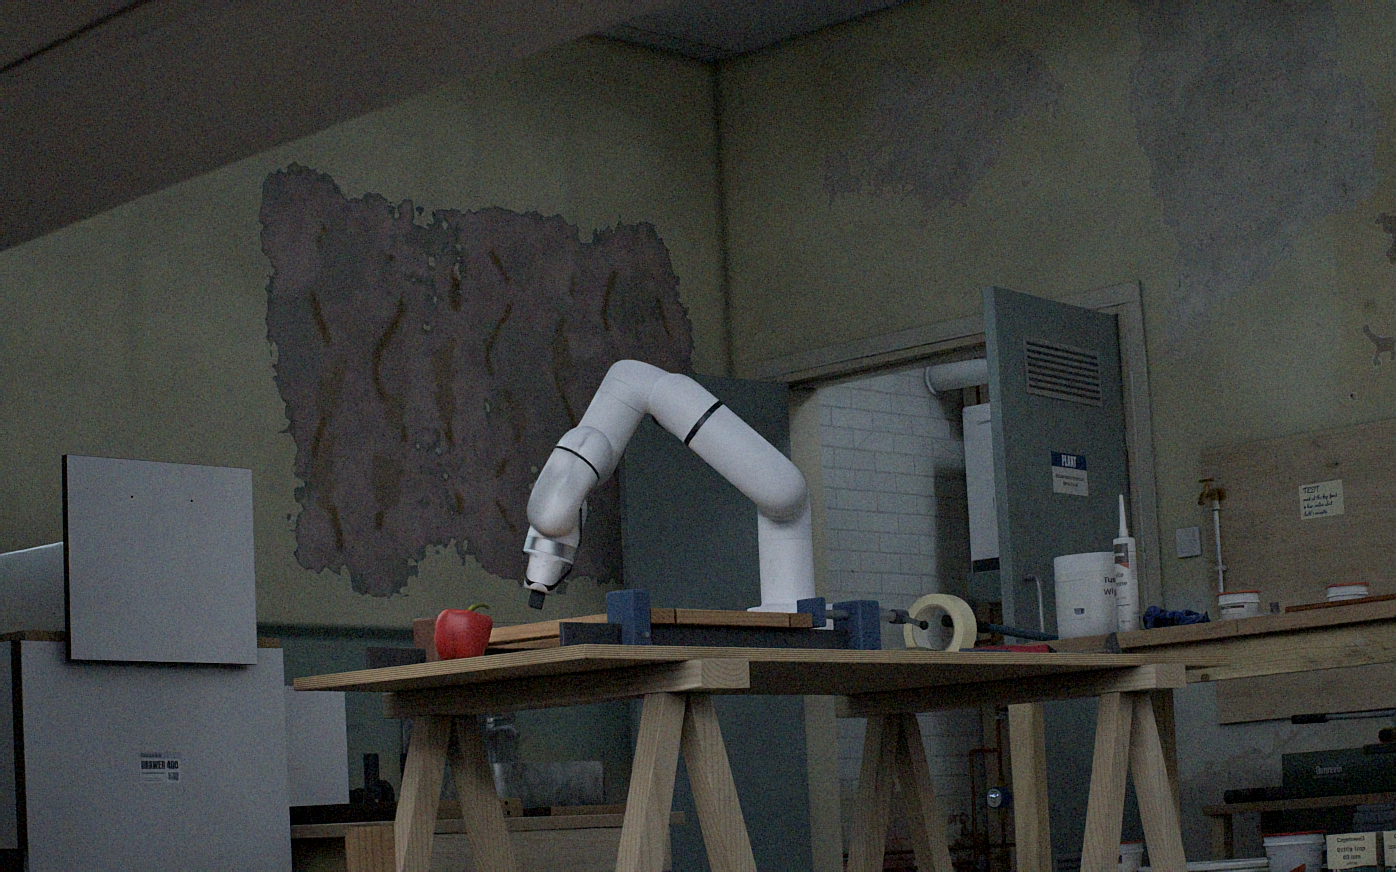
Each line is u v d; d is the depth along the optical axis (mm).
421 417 8363
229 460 7804
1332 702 7608
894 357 8870
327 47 734
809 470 9296
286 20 707
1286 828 7705
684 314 9280
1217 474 7944
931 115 8840
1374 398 7599
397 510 8243
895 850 9706
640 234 9175
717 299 9410
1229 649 5800
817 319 9137
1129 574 5989
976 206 8683
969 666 3959
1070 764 7711
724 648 3532
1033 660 4006
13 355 7302
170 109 785
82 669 4504
